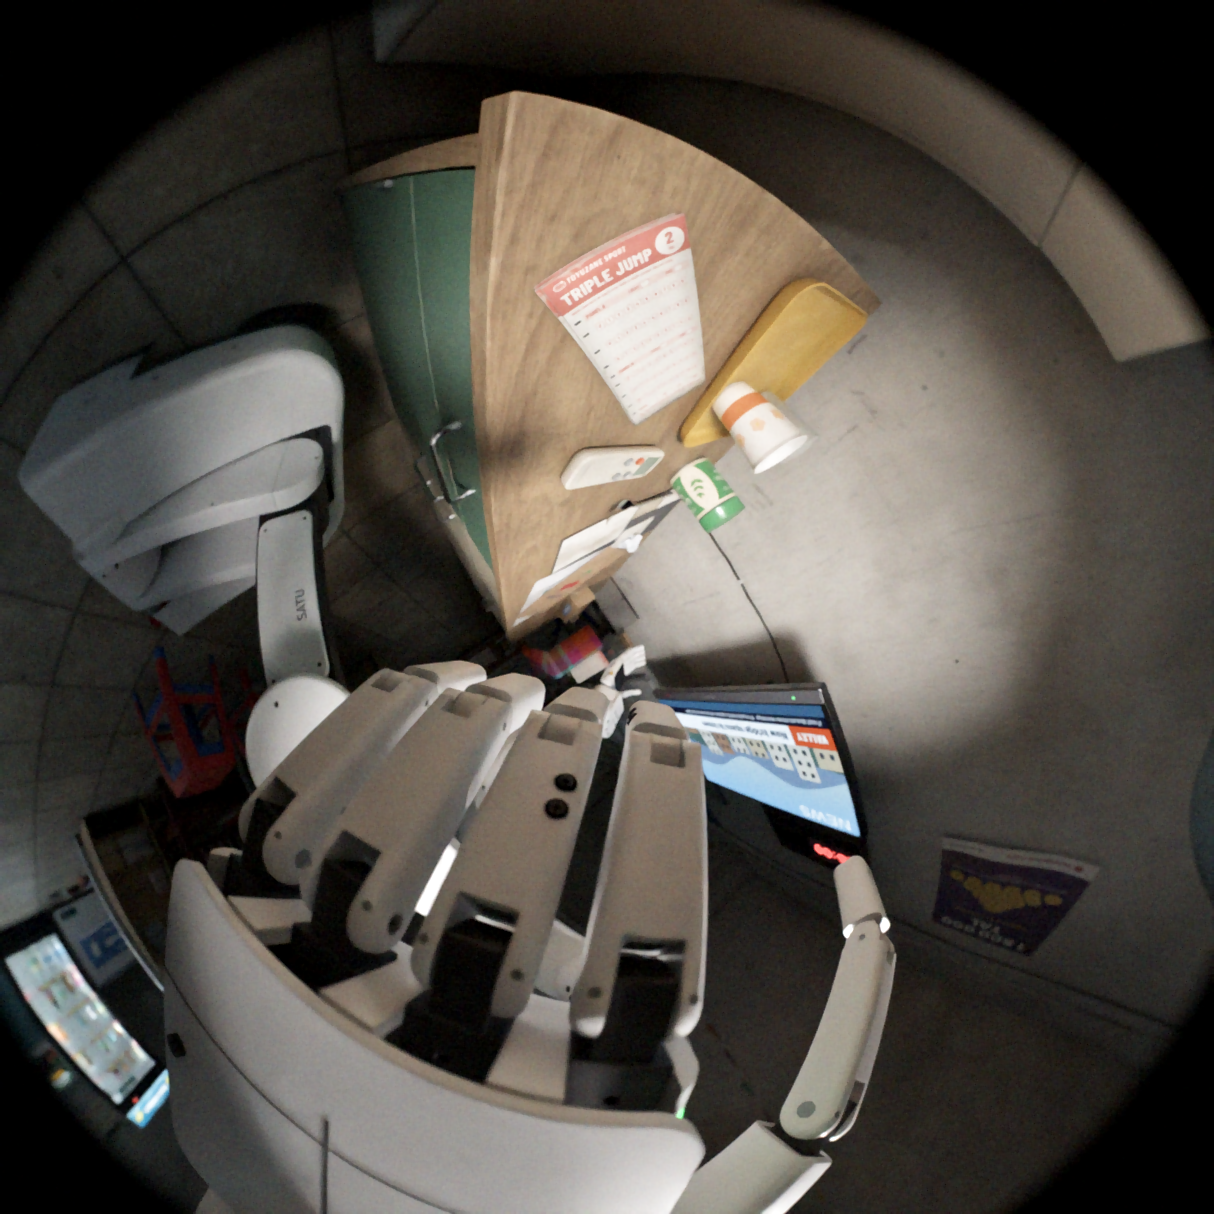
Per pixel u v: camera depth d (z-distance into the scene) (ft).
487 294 0.216
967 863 0.893
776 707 1.917
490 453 0.606
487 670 15.467
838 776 1.623
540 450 0.708
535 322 0.306
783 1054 1.546
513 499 0.874
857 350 0.546
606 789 15.438
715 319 0.414
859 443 0.864
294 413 0.737
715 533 2.094
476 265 0.174
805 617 1.809
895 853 1.725
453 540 3.280
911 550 0.930
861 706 1.684
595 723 0.211
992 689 0.712
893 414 0.628
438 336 0.480
